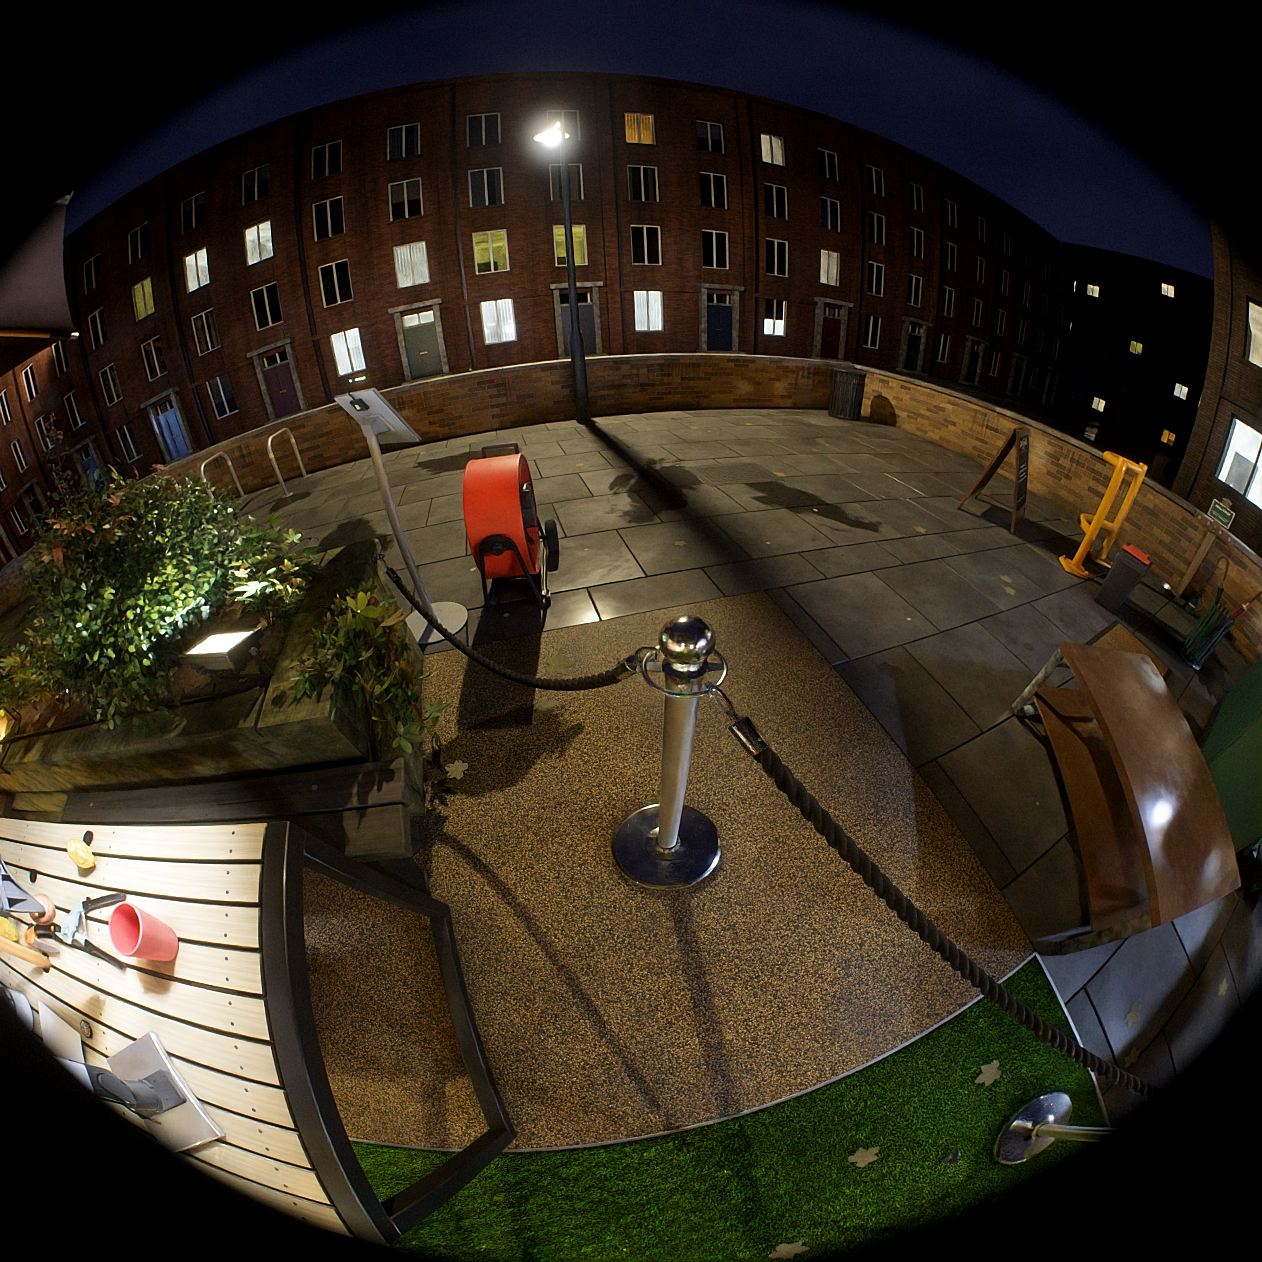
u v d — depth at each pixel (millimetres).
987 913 871
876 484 3425
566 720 1618
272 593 1024
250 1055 206
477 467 1794
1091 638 1789
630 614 2091
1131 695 957
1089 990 488
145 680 655
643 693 1711
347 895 1034
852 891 1038
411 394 4554
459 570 2464
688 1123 500
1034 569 2374
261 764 928
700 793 1361
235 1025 240
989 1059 454
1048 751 1297
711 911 1042
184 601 799
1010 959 716
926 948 837
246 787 875
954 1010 642
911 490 3361
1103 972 514
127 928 262
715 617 2053
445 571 2466
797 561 2421
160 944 275
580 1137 464
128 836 442
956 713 1520
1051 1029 210
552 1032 750
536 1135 460
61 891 265
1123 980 439
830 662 1794
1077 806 942
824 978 832
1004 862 994
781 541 2601
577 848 1221
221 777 919
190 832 491
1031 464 3558
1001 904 880
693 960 925
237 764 904
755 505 3013
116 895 323
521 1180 308
